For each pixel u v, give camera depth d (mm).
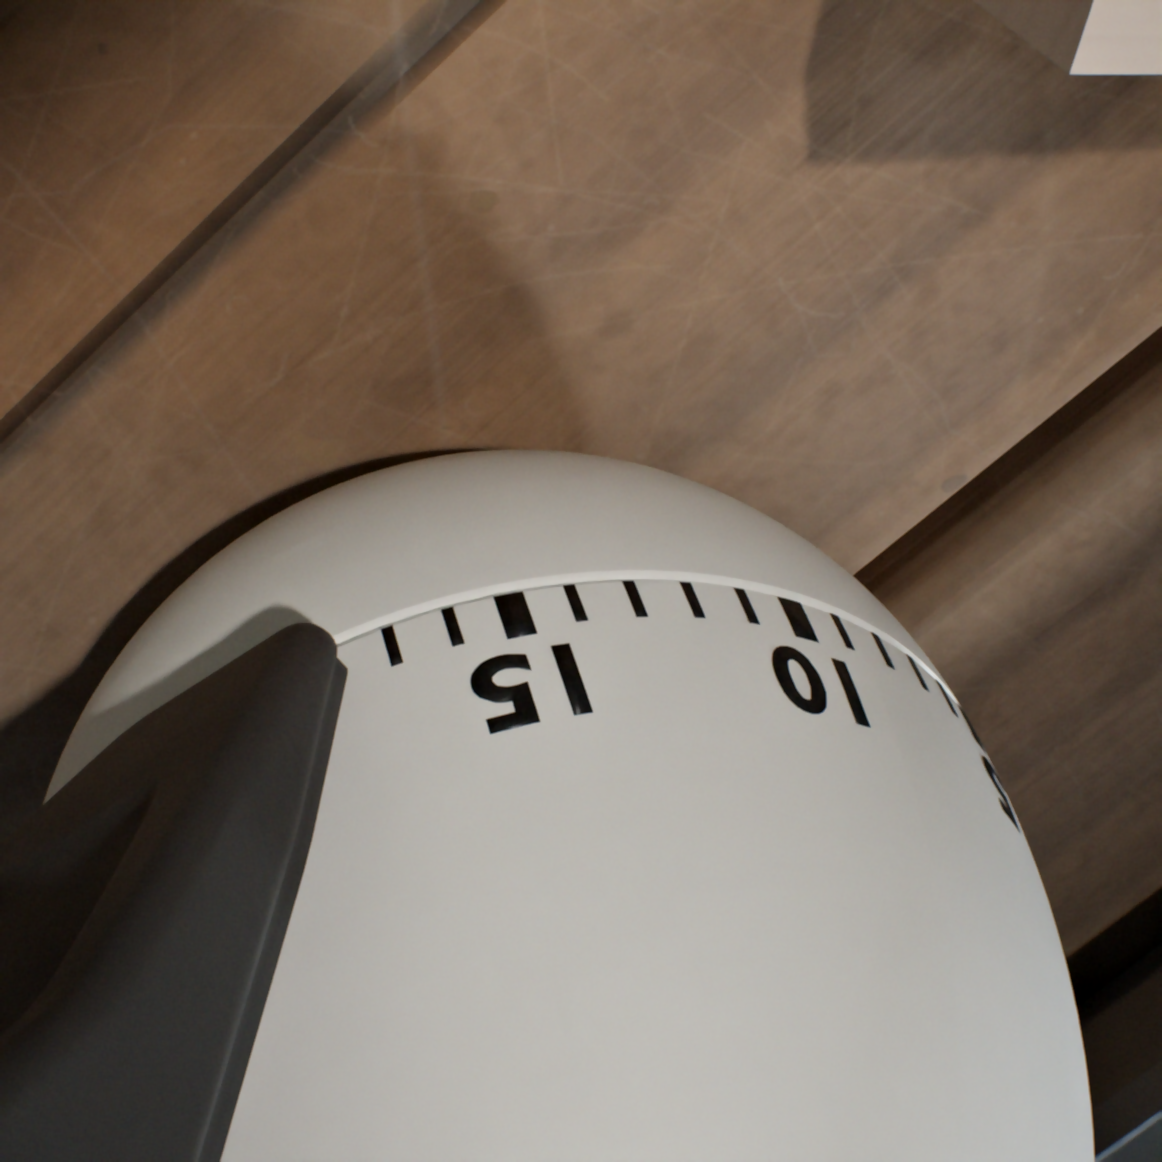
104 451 118
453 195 113
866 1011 83
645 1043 79
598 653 91
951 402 132
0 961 75
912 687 100
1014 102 119
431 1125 79
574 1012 80
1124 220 127
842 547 138
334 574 97
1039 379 133
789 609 97
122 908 67
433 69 108
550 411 124
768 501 134
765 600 97
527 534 97
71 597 124
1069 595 147
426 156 111
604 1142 78
